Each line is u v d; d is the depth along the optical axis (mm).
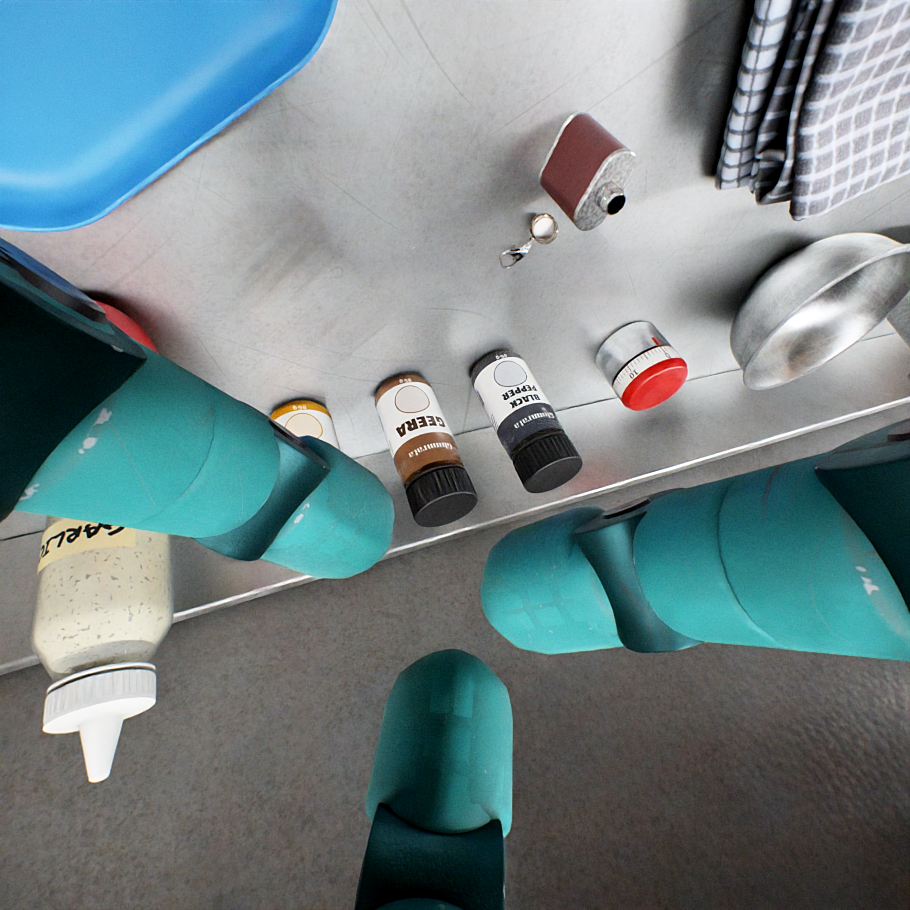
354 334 313
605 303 378
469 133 235
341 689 334
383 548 82
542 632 69
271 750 309
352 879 277
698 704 354
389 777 63
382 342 328
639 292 382
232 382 310
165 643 339
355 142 221
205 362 290
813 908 293
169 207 215
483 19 200
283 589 363
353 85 203
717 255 379
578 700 347
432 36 198
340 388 350
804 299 366
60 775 291
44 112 174
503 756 68
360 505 76
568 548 66
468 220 275
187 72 179
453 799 60
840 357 596
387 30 192
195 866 274
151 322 257
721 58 250
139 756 300
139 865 271
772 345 489
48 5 154
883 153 250
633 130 265
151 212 214
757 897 293
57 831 276
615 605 61
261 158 213
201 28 171
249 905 267
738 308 454
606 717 342
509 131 242
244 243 240
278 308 277
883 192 389
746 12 235
